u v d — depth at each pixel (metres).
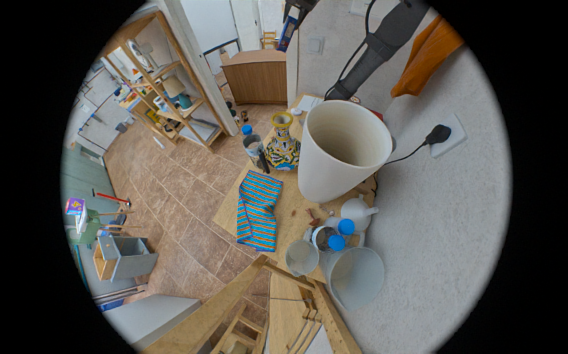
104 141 1.708
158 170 1.466
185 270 0.965
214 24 1.065
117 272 0.535
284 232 0.343
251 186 0.396
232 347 0.527
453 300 0.057
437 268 0.100
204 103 1.182
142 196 1.304
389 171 0.348
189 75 0.776
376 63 0.177
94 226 0.559
